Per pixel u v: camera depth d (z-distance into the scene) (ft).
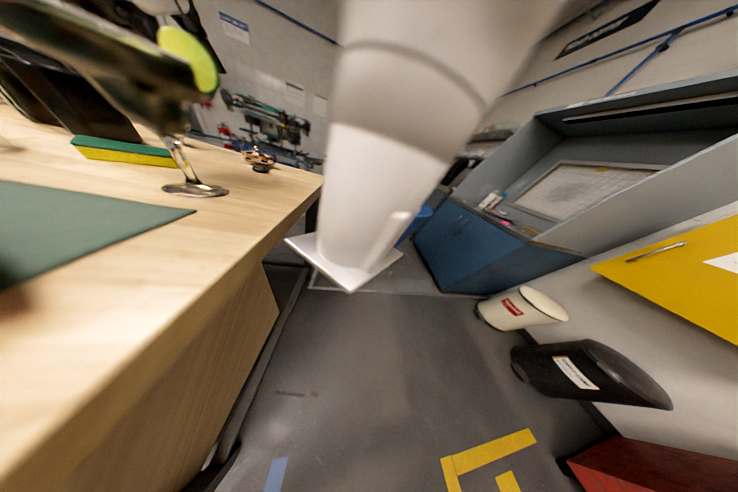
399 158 0.252
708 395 1.910
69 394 0.198
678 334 2.153
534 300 3.010
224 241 0.491
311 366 2.072
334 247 0.454
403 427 1.848
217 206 0.638
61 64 6.277
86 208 0.432
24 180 0.459
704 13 2.596
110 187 0.544
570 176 3.321
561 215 3.257
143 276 0.338
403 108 0.205
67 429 0.191
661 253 1.980
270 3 5.761
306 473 1.416
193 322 0.344
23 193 0.412
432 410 2.061
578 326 2.980
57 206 0.411
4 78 0.649
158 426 0.598
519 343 3.514
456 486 1.602
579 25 4.312
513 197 4.321
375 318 2.961
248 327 1.188
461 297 4.307
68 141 0.721
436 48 0.166
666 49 2.840
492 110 6.585
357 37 0.183
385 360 2.400
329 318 2.695
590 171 3.058
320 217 0.435
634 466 1.702
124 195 0.531
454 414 2.094
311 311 2.705
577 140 3.346
